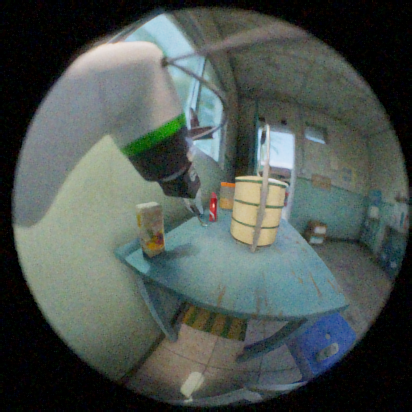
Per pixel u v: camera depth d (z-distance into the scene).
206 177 0.721
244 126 1.833
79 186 0.116
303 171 1.609
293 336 0.112
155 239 0.192
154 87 0.060
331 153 1.322
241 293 0.135
